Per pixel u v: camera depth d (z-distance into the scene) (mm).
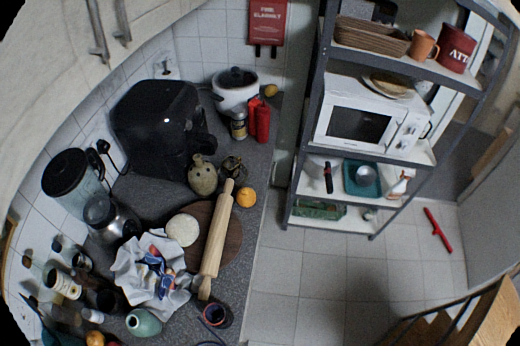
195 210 762
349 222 1676
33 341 264
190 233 665
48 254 499
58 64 246
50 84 240
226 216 709
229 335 562
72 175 428
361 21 752
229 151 988
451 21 782
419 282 1482
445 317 907
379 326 1297
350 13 783
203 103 1192
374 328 1291
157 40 962
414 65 678
